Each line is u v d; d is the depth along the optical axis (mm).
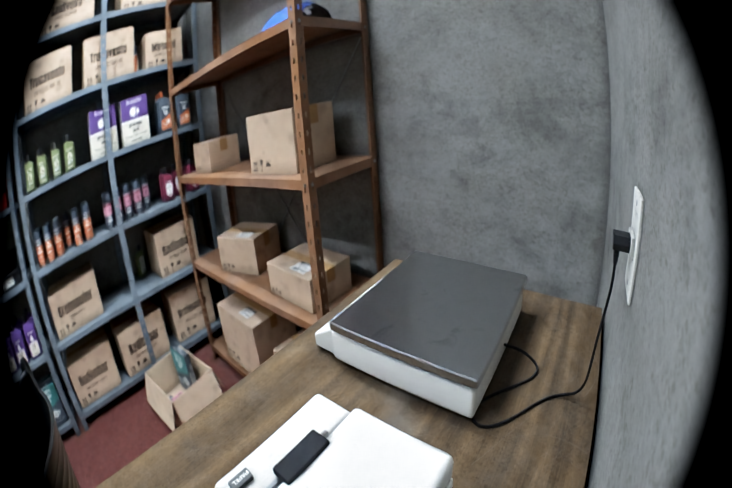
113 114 1606
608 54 726
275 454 324
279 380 637
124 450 1464
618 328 423
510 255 1168
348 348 630
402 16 1172
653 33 198
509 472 405
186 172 2204
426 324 598
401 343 561
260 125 1315
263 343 1827
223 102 2064
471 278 717
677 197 168
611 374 411
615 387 353
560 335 633
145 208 1980
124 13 1467
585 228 955
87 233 1562
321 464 298
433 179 1294
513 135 1047
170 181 2046
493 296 644
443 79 1151
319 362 677
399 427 516
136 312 2059
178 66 1913
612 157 761
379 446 311
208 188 2264
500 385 556
